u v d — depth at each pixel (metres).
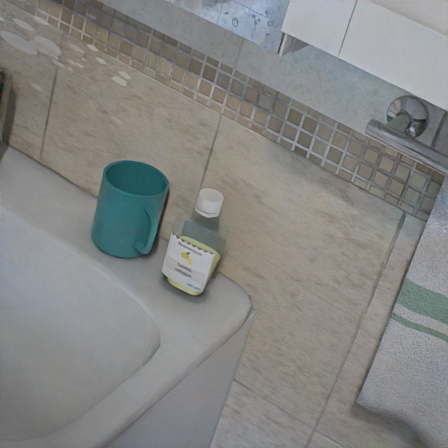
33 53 1.254
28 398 1.098
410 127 1.005
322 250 1.121
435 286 0.960
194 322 1.098
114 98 1.208
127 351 1.122
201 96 1.141
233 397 1.260
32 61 1.260
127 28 1.165
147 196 1.125
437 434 1.011
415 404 1.028
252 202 1.150
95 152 1.251
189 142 1.170
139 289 1.122
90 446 0.894
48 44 1.237
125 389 0.973
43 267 1.181
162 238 1.226
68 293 1.169
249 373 1.234
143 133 1.201
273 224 1.144
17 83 1.285
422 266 0.957
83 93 1.231
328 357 1.163
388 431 1.152
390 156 1.041
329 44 0.697
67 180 1.281
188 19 1.118
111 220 1.140
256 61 1.089
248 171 1.139
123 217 1.133
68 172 1.286
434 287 0.961
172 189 1.205
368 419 1.161
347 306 1.127
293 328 1.176
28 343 1.177
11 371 1.131
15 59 1.274
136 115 1.198
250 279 1.186
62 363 1.160
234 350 1.187
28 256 1.189
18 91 1.289
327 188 1.092
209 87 1.131
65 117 1.259
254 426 1.258
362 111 1.042
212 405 1.218
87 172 1.269
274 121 1.101
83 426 0.912
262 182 1.134
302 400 1.204
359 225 1.086
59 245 1.160
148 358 1.073
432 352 0.994
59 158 1.287
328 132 1.070
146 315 1.098
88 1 1.183
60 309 1.179
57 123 1.270
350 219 1.090
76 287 1.160
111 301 1.133
